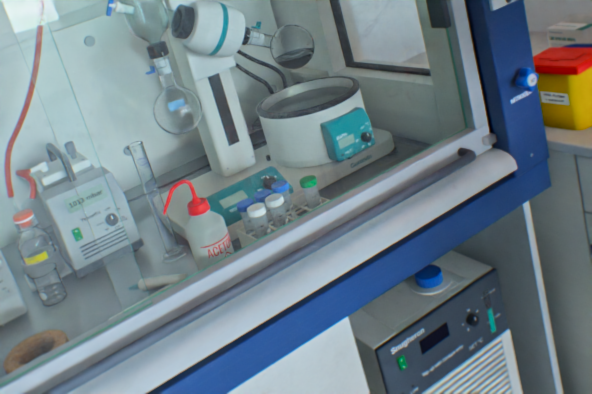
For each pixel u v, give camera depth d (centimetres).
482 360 158.6
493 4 127.0
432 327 147.5
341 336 127.4
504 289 168.6
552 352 163.3
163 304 106.2
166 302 106.4
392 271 124.6
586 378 165.7
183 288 108.0
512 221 156.6
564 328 165.7
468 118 136.9
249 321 108.5
